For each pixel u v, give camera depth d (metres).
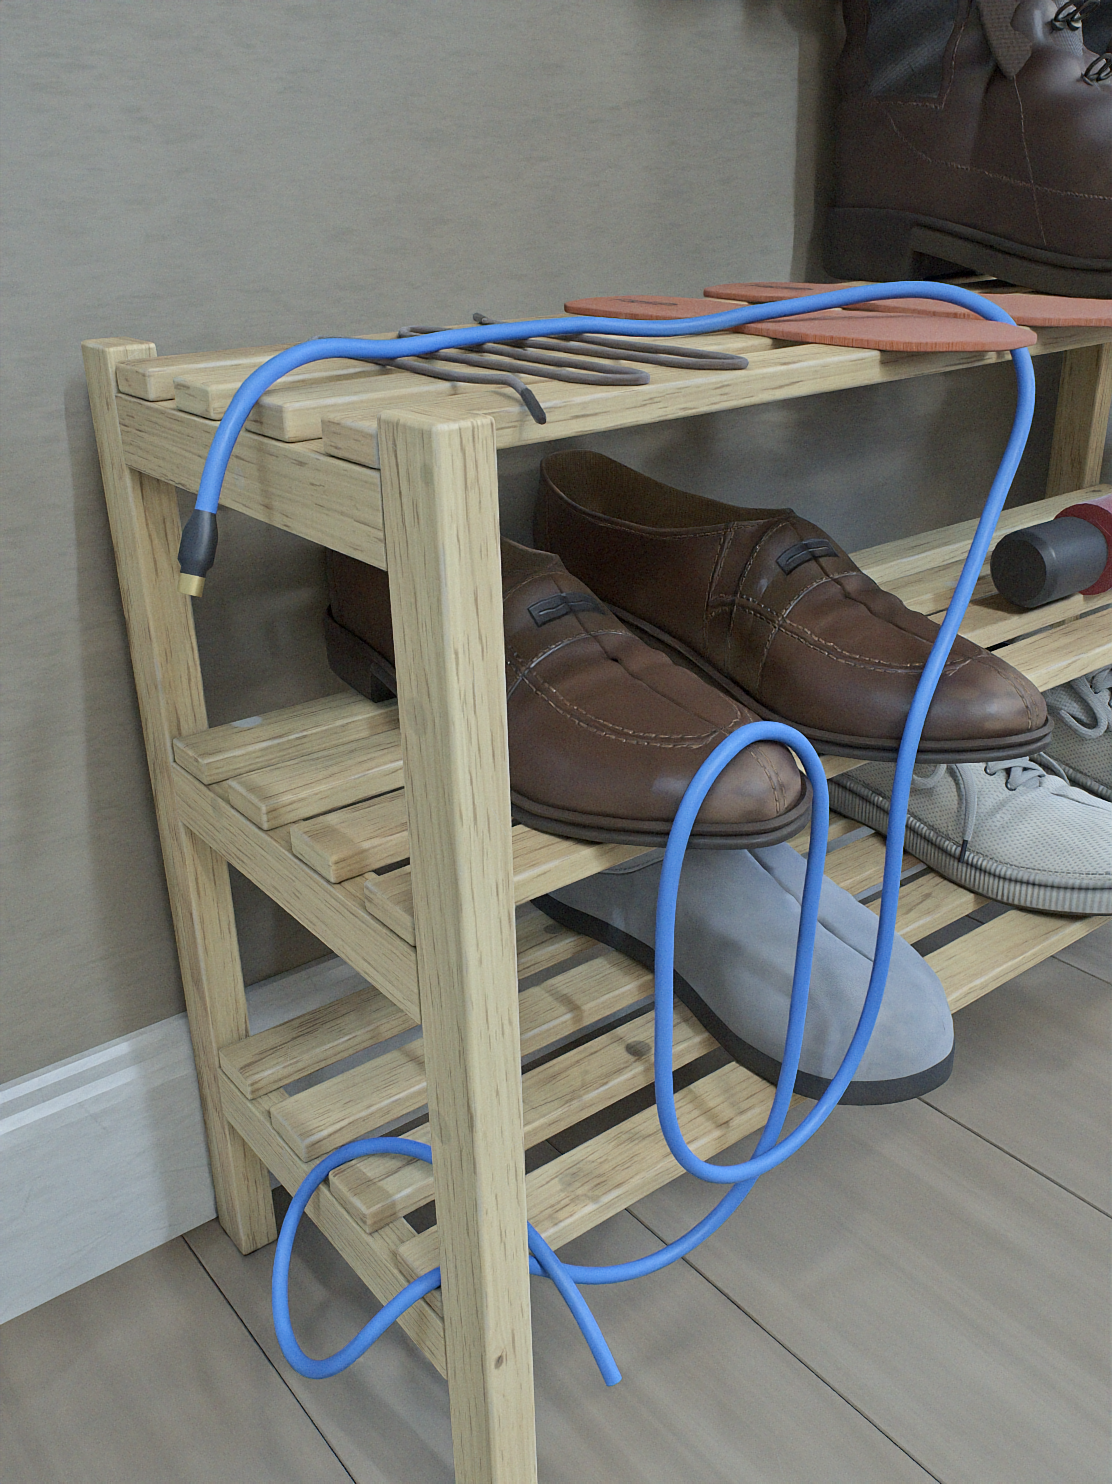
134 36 0.525
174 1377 0.618
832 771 0.539
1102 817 0.712
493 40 0.618
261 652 0.640
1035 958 0.695
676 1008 0.650
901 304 0.581
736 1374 0.611
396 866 0.731
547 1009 0.652
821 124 0.757
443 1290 0.482
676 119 0.694
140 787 0.623
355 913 0.458
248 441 0.427
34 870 0.604
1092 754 0.818
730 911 0.621
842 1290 0.654
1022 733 0.505
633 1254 0.679
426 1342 0.509
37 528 0.559
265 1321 0.646
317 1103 0.591
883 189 0.712
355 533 0.386
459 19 0.605
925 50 0.670
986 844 0.731
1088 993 0.877
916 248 0.698
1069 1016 0.855
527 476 0.705
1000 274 0.656
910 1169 0.730
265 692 0.648
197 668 0.567
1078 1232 0.686
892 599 0.570
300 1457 0.578
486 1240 0.447
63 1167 0.644
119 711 0.605
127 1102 0.654
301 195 0.585
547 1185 0.541
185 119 0.546
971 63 0.659
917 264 0.710
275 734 0.567
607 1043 0.626
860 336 0.485
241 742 0.560
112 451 0.528
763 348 0.518
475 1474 0.504
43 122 0.514
